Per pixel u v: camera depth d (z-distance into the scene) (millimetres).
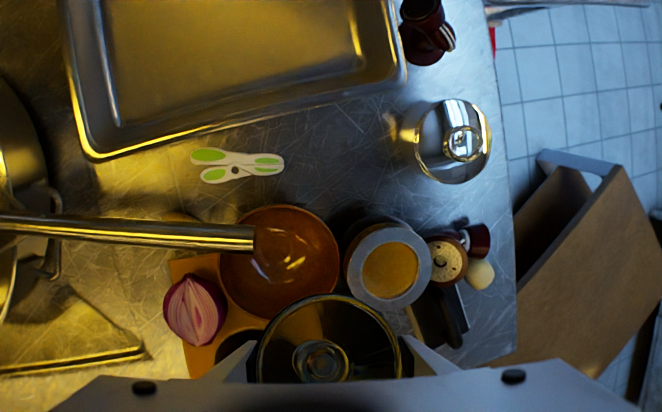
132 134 426
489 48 504
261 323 524
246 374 170
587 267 1218
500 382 95
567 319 1247
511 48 1484
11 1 395
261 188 492
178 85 449
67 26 355
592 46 1544
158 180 469
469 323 582
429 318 533
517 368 98
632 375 2036
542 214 1467
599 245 1211
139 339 517
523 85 1523
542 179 1621
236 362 158
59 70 431
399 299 439
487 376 100
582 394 80
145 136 397
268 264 495
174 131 400
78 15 373
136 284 488
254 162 473
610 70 1583
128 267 482
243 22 447
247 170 473
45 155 448
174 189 474
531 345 1239
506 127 1545
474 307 578
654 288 1319
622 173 1174
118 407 83
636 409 66
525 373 94
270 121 478
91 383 95
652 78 1637
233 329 519
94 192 458
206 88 455
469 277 538
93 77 402
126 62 432
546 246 1499
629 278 1274
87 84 388
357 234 440
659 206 1795
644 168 1724
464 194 538
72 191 464
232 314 515
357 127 497
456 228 546
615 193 1183
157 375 517
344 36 469
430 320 534
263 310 462
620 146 1669
